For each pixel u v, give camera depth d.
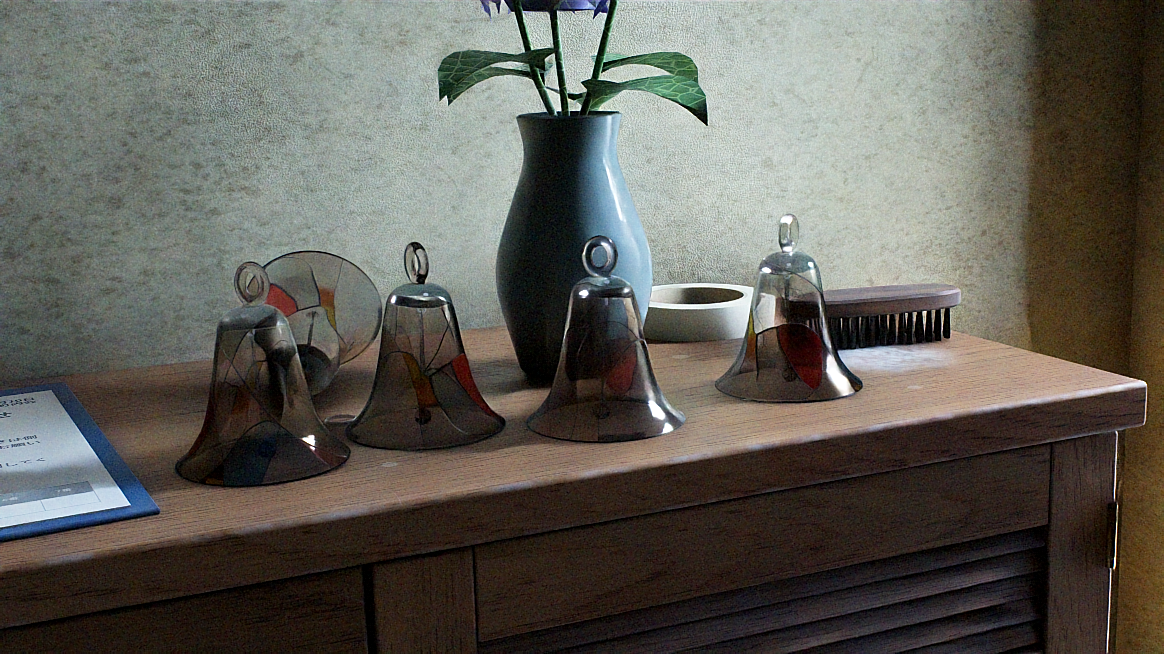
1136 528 1.445
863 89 1.245
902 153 1.273
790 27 1.204
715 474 0.773
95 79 0.985
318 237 1.069
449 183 1.104
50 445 0.807
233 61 1.021
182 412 0.891
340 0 1.045
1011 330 1.360
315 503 0.703
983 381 0.907
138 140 1.004
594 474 0.743
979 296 1.337
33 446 0.806
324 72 1.049
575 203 0.912
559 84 0.958
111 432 0.848
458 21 1.085
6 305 0.987
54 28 0.969
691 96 0.878
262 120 1.037
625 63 0.951
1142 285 1.403
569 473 0.740
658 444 0.788
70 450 0.795
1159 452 1.406
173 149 1.015
